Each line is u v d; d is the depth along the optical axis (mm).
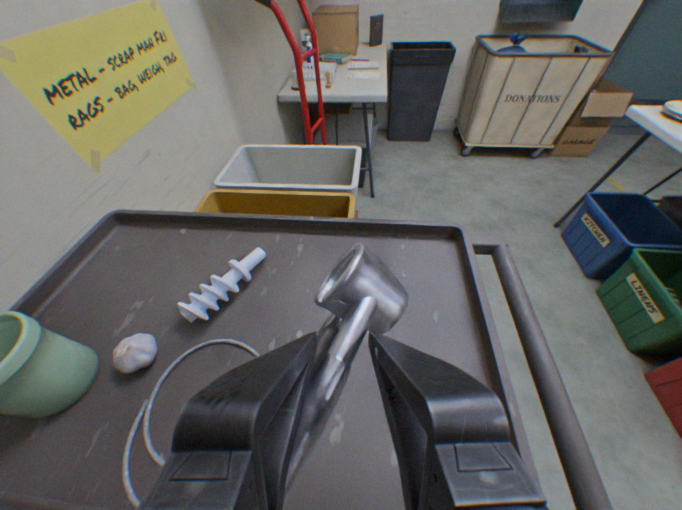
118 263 470
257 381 76
